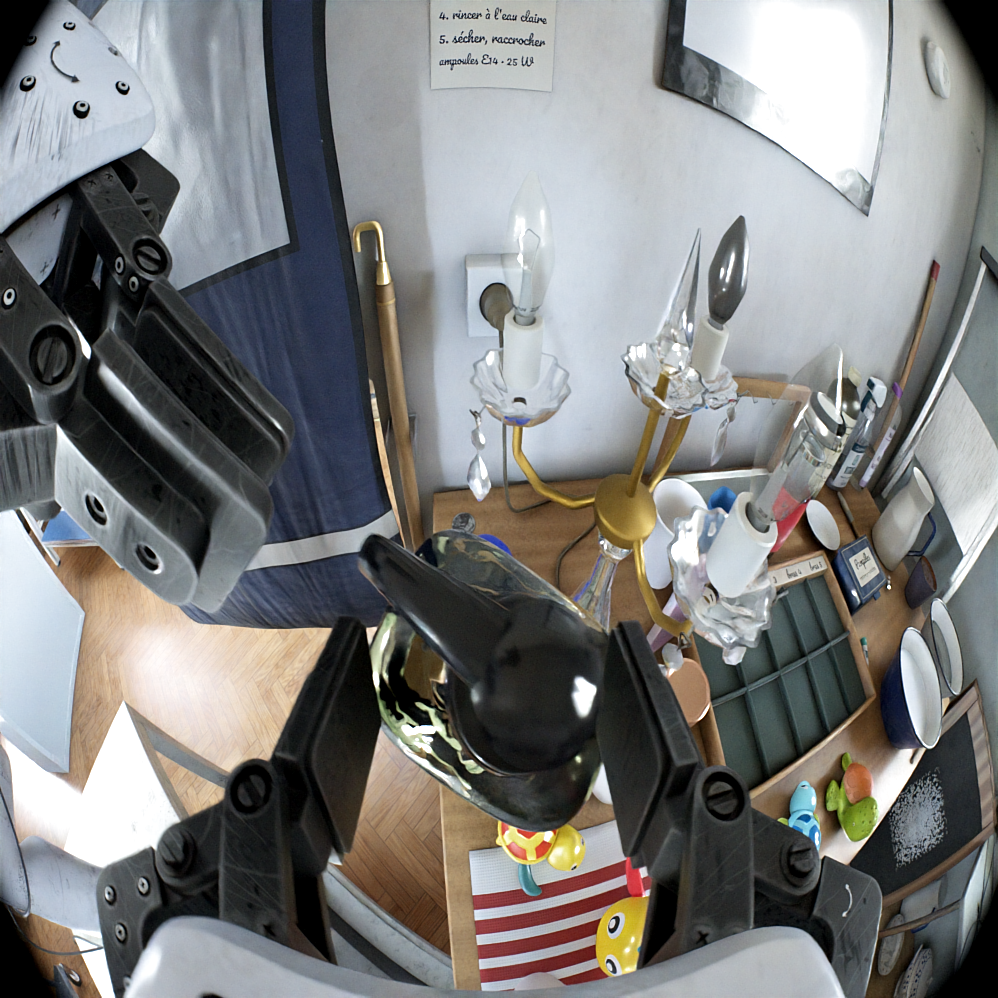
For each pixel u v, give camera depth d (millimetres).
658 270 429
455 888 311
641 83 283
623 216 384
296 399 341
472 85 283
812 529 557
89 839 192
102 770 270
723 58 242
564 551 550
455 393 518
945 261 313
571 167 347
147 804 278
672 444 325
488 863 327
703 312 470
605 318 470
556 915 293
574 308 458
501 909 298
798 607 480
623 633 86
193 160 172
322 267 281
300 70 178
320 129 216
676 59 254
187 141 160
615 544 280
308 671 1157
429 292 423
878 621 455
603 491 289
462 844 339
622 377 532
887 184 277
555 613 55
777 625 466
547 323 468
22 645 507
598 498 288
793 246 394
